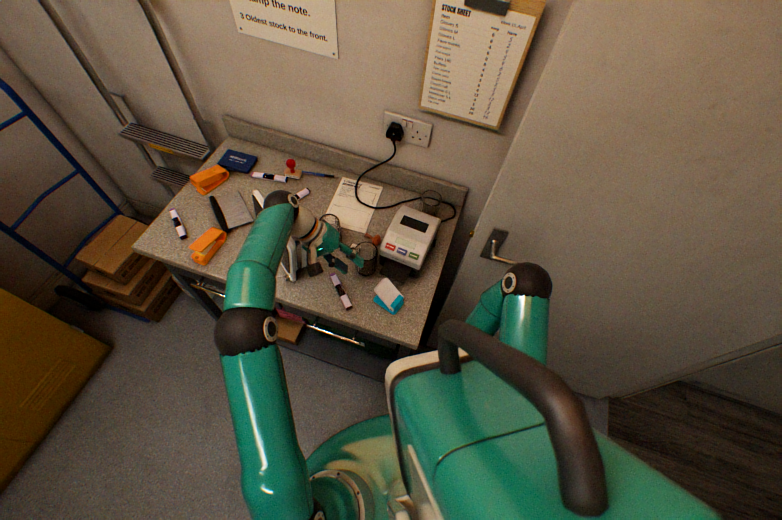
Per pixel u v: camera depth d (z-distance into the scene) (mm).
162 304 1879
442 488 144
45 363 1471
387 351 1580
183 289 1891
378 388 1821
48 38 1285
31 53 1377
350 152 1271
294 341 1640
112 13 1112
